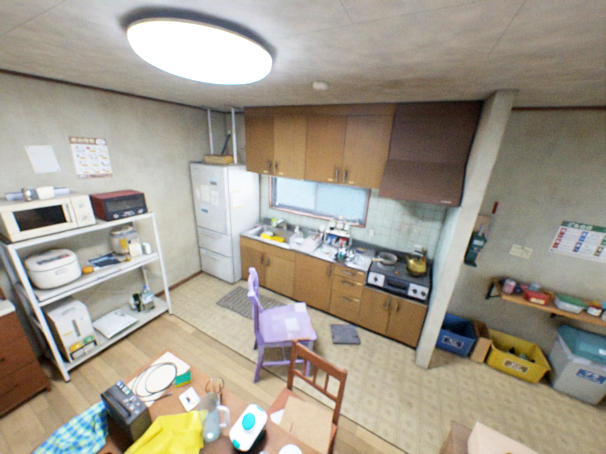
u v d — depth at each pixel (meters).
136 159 2.367
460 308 2.477
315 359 1.344
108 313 2.416
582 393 1.900
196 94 2.061
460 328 2.479
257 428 0.975
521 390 1.983
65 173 1.909
